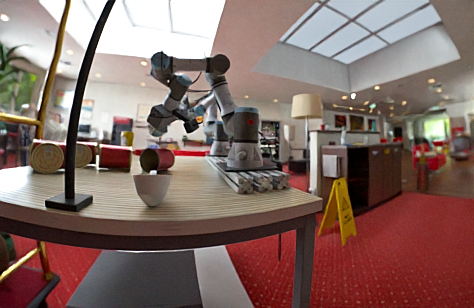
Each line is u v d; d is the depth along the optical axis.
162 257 0.479
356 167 2.154
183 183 0.441
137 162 0.679
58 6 1.570
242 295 0.559
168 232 0.210
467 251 0.691
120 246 0.176
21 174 0.181
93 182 0.296
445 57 3.087
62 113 3.856
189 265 0.469
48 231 0.122
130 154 0.504
